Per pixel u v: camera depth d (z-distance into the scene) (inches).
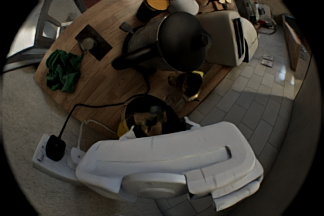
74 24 5.23
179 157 3.01
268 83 11.61
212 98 18.52
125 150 3.78
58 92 8.04
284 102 7.65
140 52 4.76
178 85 12.81
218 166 2.21
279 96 8.84
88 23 6.23
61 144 4.83
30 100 3.97
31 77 4.43
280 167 3.38
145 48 4.85
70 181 4.19
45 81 6.15
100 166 3.09
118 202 6.92
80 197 4.04
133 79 13.12
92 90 10.85
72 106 10.05
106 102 12.68
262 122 9.75
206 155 2.84
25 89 3.25
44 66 5.25
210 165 2.43
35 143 3.15
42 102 6.02
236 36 9.09
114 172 2.82
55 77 6.10
